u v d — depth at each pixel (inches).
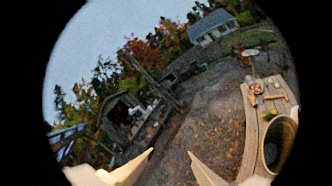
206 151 40.90
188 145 54.74
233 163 22.02
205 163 34.27
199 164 2.36
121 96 122.17
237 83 60.03
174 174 38.98
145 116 80.73
